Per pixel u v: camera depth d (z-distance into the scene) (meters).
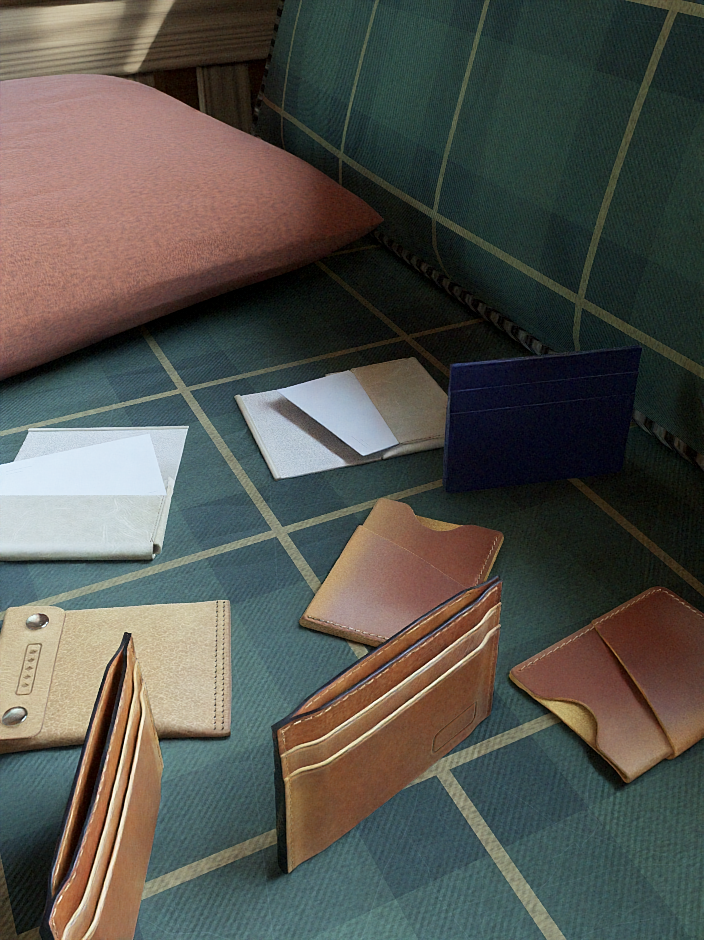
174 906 0.310
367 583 0.433
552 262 0.549
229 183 0.613
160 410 0.572
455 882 0.316
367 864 0.322
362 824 0.335
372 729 0.306
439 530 0.470
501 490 0.501
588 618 0.420
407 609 0.419
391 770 0.331
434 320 0.670
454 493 0.499
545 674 0.388
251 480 0.511
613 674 0.388
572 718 0.371
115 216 0.573
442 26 0.634
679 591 0.434
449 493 0.498
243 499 0.497
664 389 0.493
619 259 0.503
